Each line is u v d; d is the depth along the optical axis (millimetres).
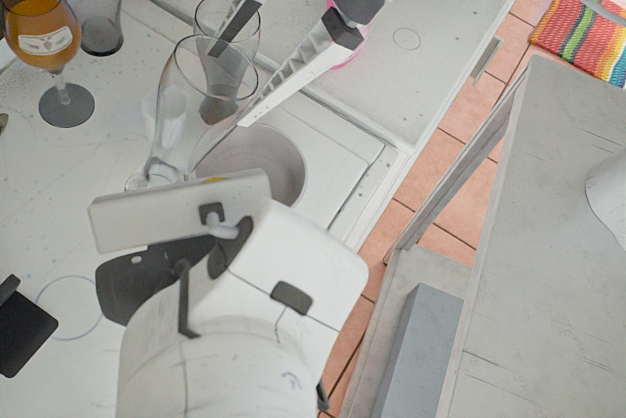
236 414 208
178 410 217
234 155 853
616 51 2399
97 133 842
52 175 804
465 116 2139
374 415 1454
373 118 937
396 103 957
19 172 798
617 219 879
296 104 925
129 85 885
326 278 274
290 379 246
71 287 743
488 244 854
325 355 283
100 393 695
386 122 937
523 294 827
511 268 842
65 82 870
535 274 844
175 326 256
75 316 729
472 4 1083
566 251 868
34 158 810
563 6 2455
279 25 989
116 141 841
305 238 267
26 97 849
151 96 882
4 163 800
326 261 273
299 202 845
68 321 725
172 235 303
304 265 269
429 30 1038
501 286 827
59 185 799
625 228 874
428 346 1482
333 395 1641
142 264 352
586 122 982
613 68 2352
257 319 263
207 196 303
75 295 740
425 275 1676
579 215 899
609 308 839
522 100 983
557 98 995
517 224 875
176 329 255
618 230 884
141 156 837
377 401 1483
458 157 1318
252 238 258
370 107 945
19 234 762
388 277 1668
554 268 853
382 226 1892
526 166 924
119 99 872
